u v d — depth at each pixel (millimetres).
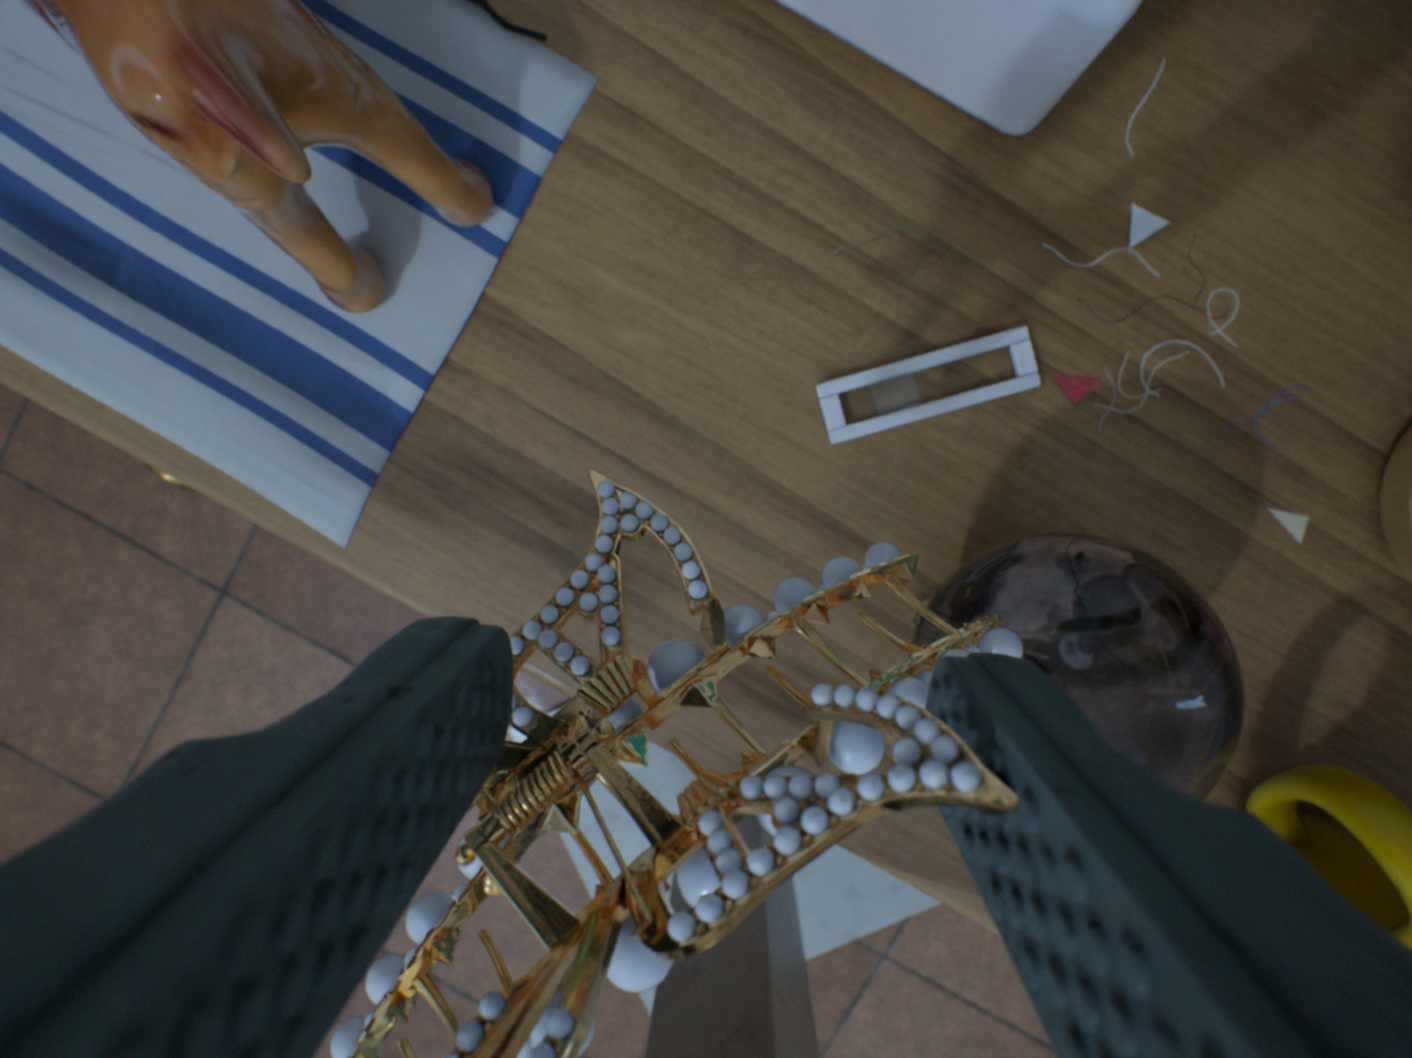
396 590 264
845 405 256
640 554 262
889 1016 1064
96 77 173
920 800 73
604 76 249
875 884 1033
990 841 72
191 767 54
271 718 1045
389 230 253
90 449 1019
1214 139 247
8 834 1066
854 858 1030
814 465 258
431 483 261
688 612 263
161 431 260
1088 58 191
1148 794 58
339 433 259
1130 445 256
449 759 75
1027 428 256
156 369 259
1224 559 258
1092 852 53
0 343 259
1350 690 261
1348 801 197
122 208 255
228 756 55
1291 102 246
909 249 252
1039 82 205
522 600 264
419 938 103
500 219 252
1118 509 258
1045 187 249
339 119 194
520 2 248
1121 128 247
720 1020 566
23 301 258
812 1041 631
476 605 264
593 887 1040
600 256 254
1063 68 196
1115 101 247
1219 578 259
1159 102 247
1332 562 258
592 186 252
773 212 252
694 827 86
